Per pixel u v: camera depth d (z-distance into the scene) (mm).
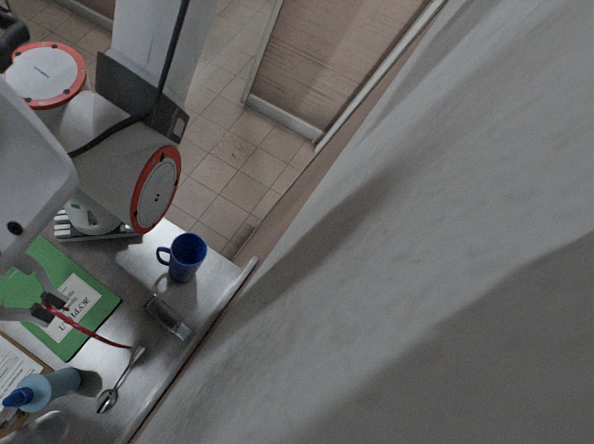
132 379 390
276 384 99
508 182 65
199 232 1400
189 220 1419
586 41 74
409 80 286
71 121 212
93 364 396
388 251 92
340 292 103
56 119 218
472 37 179
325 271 131
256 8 1855
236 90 1658
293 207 466
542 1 118
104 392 379
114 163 207
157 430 229
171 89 175
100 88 176
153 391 346
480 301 51
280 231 401
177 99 183
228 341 217
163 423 227
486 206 66
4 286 419
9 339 404
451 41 230
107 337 407
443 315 56
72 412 379
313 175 538
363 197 157
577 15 86
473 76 131
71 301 412
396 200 114
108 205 252
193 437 140
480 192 71
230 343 206
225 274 433
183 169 1505
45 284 135
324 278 127
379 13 1015
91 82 1680
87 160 221
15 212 105
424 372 51
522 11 131
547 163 58
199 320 413
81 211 358
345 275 109
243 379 132
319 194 308
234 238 1390
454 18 296
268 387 103
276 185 1474
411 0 945
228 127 1582
